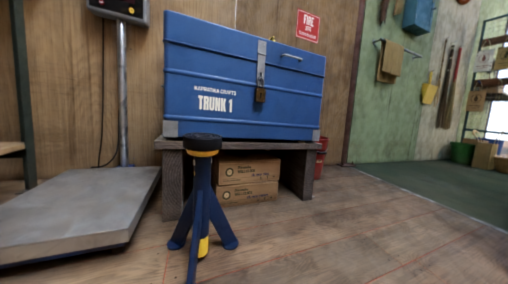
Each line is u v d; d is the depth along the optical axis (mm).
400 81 1904
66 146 860
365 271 518
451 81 2371
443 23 2110
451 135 2576
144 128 985
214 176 830
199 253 479
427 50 2042
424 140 2273
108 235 454
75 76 842
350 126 1683
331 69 1486
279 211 781
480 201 1143
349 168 1581
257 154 908
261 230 645
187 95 601
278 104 752
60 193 589
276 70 728
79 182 673
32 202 529
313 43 1378
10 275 405
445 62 2244
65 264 444
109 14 791
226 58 639
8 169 790
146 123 986
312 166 893
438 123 2319
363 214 831
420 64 2019
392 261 566
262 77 699
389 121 1913
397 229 741
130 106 945
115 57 894
